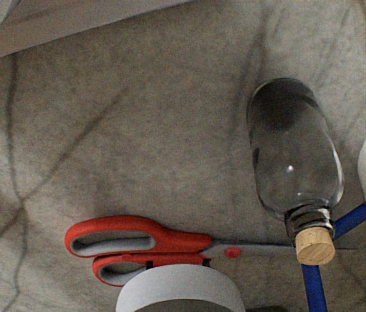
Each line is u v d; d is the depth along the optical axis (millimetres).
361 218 251
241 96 243
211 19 214
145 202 299
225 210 302
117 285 346
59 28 204
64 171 283
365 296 375
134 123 257
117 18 200
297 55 225
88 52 227
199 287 239
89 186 291
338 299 378
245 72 233
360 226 312
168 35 220
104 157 274
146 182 287
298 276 353
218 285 246
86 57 229
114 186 290
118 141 265
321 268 346
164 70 233
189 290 235
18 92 244
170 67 232
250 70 232
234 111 249
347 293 371
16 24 202
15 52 227
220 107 248
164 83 239
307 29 215
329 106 245
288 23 214
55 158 275
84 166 279
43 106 250
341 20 211
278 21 213
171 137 263
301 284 361
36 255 343
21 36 206
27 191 296
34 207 306
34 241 331
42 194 297
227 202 297
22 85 241
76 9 197
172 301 206
